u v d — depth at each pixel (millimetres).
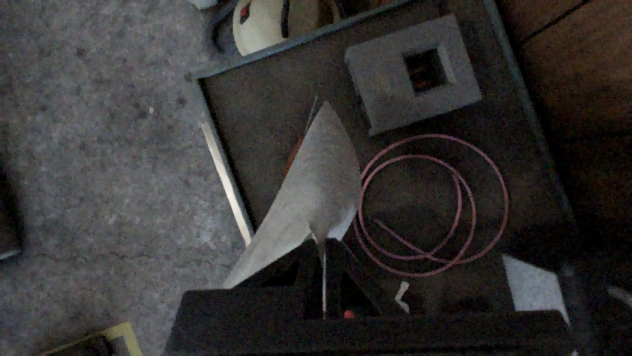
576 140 486
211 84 511
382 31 516
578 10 410
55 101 1468
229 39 1236
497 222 516
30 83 1467
